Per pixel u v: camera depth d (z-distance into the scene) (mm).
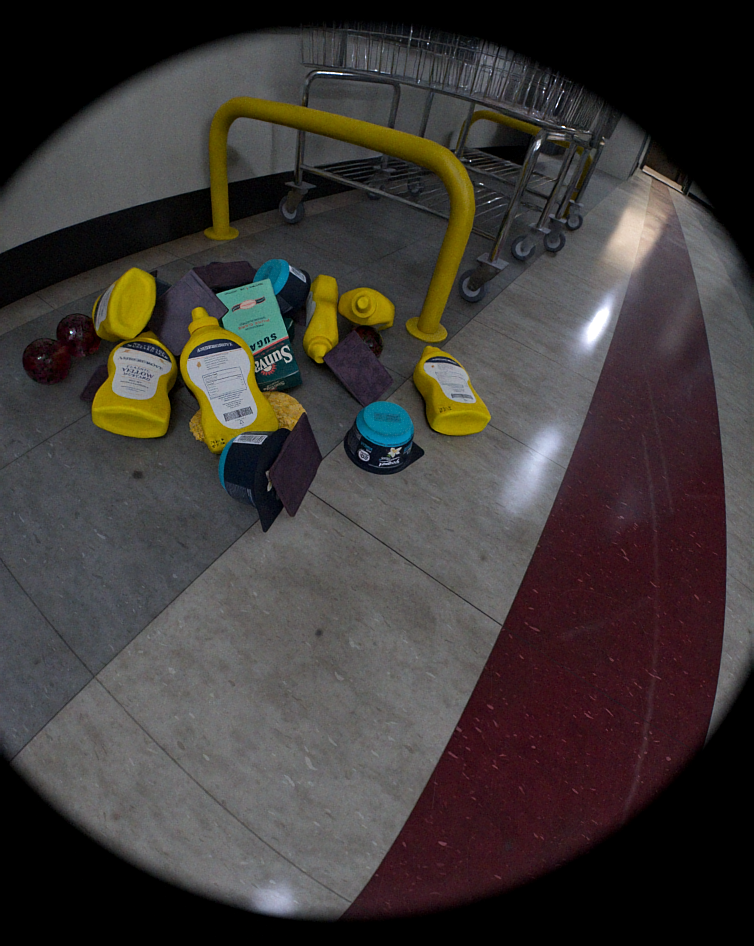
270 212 1098
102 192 702
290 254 931
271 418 506
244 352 503
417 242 1108
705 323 1190
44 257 678
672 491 620
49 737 298
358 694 370
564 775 342
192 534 447
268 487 438
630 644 439
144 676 348
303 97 802
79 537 421
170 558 425
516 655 415
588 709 386
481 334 827
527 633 432
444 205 1411
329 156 1167
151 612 386
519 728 368
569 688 398
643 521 566
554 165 2854
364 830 299
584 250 1385
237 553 441
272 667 374
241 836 283
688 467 669
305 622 406
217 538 449
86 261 757
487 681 394
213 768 312
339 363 607
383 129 594
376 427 515
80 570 398
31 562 393
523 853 295
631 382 818
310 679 372
